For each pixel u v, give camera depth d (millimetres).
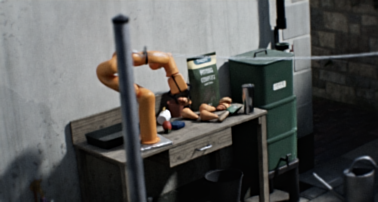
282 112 5422
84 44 4656
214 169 5355
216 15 5332
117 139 4582
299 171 6221
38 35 4433
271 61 5246
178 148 4586
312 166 6323
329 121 7448
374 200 5617
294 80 5988
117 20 2180
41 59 4474
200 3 5216
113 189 4992
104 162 4907
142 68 4982
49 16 4460
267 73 5244
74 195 4794
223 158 5616
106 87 4819
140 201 2339
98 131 4745
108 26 4750
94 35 4692
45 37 4466
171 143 4545
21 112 4445
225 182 5123
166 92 5124
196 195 5493
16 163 4478
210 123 4881
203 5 5237
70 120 4682
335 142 6870
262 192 5193
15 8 4303
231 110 5064
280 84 5352
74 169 4762
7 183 4459
